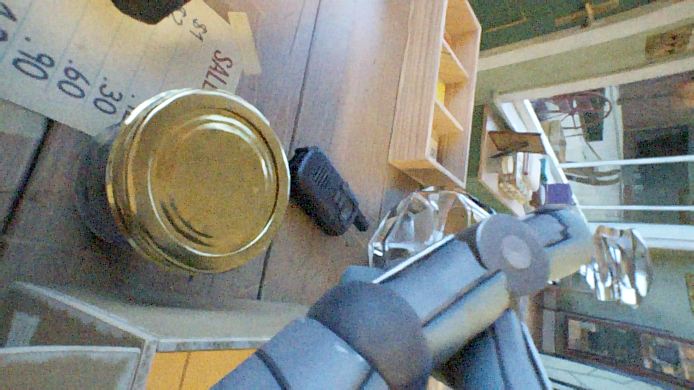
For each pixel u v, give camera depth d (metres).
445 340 0.073
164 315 0.147
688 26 1.497
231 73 0.280
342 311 0.069
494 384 0.076
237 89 0.285
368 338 0.065
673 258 5.067
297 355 0.062
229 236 0.177
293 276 0.329
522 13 1.520
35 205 0.190
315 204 0.313
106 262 0.214
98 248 0.211
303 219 0.339
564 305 5.559
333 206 0.328
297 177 0.299
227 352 0.270
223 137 0.175
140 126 0.145
